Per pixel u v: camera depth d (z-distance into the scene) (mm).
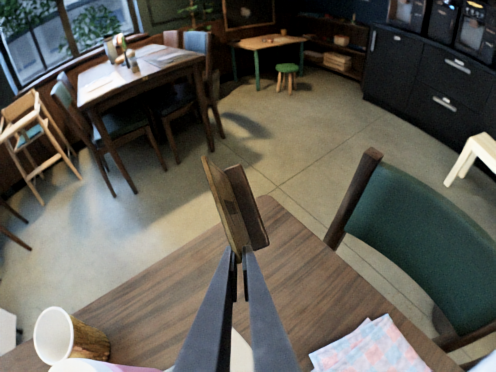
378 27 1552
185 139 1889
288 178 1487
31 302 918
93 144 1174
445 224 251
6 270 1052
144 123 1307
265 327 53
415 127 1853
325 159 1590
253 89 2496
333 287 295
